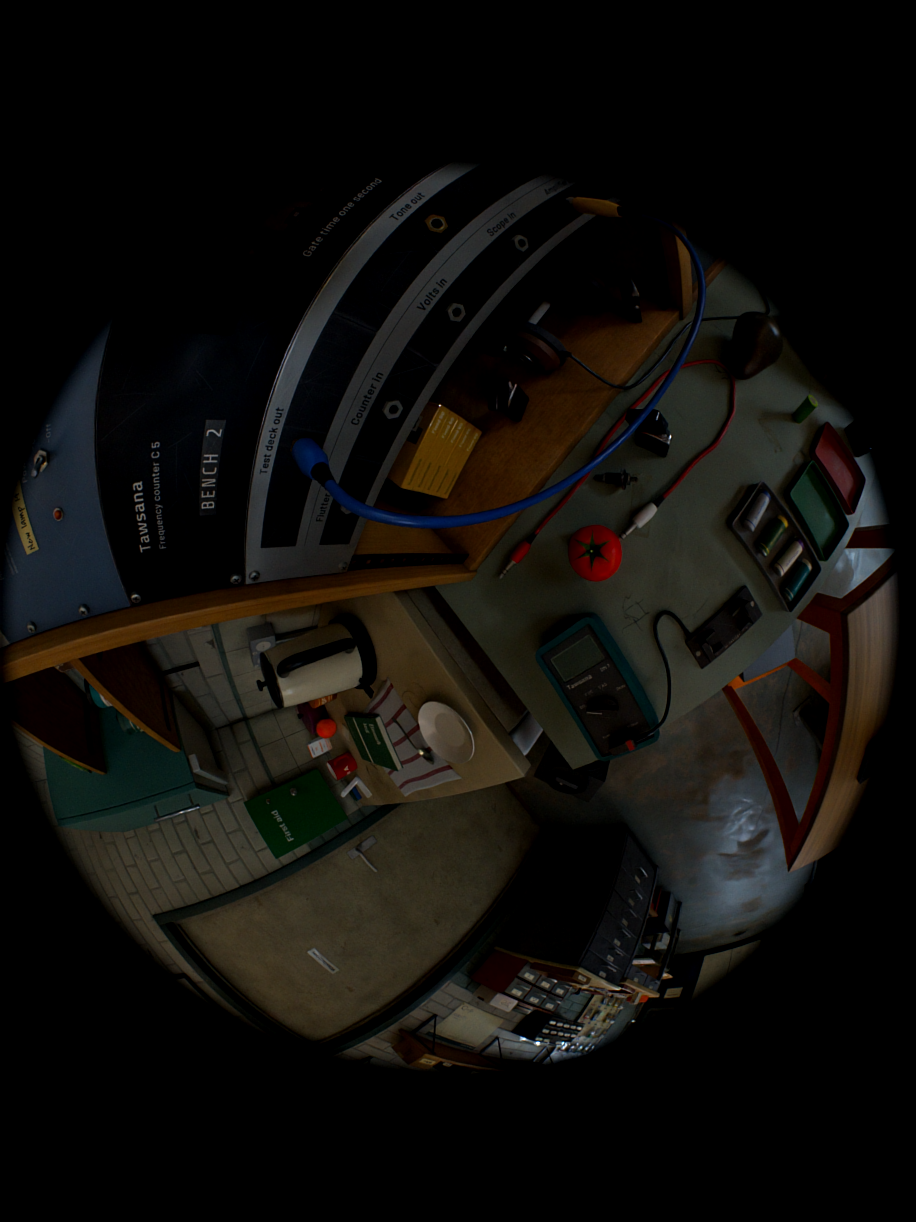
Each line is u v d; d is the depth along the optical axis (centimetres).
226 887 33.1
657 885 70.9
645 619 22.4
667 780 79.0
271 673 36.6
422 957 47.1
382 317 6.2
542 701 32.4
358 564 21.5
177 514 7.3
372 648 51.1
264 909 37.8
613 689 23.2
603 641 23.1
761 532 11.3
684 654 19.7
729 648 15.8
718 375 8.2
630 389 16.5
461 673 40.6
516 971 34.0
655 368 13.1
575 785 82.1
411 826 101.4
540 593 30.2
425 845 96.8
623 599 23.7
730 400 8.7
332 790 88.7
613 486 21.7
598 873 72.0
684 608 19.2
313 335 5.5
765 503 9.6
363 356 7.7
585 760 29.0
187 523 8.1
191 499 7.5
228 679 61.1
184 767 33.9
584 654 25.1
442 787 46.7
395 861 84.3
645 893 56.8
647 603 22.0
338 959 33.5
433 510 36.0
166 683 40.1
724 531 14.6
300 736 96.7
